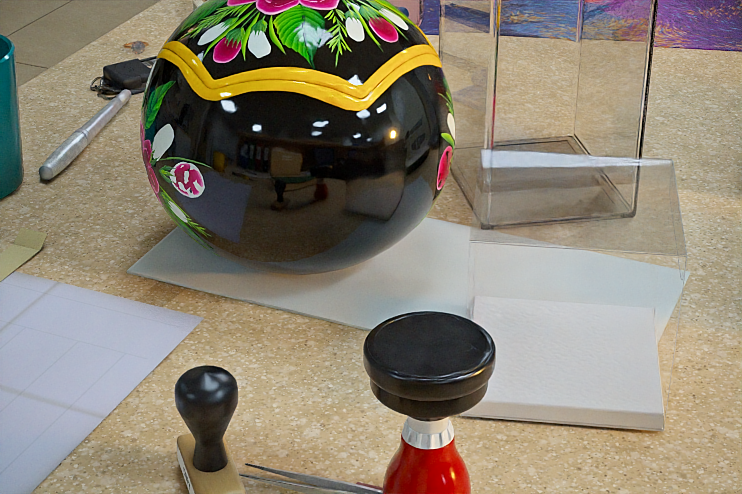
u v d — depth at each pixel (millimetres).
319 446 690
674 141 996
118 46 1143
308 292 811
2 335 771
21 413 709
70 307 796
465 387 582
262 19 749
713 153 980
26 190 922
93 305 798
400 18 784
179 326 780
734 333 781
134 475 669
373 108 740
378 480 668
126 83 1050
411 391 580
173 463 677
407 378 579
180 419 708
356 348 765
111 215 894
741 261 850
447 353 594
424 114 763
